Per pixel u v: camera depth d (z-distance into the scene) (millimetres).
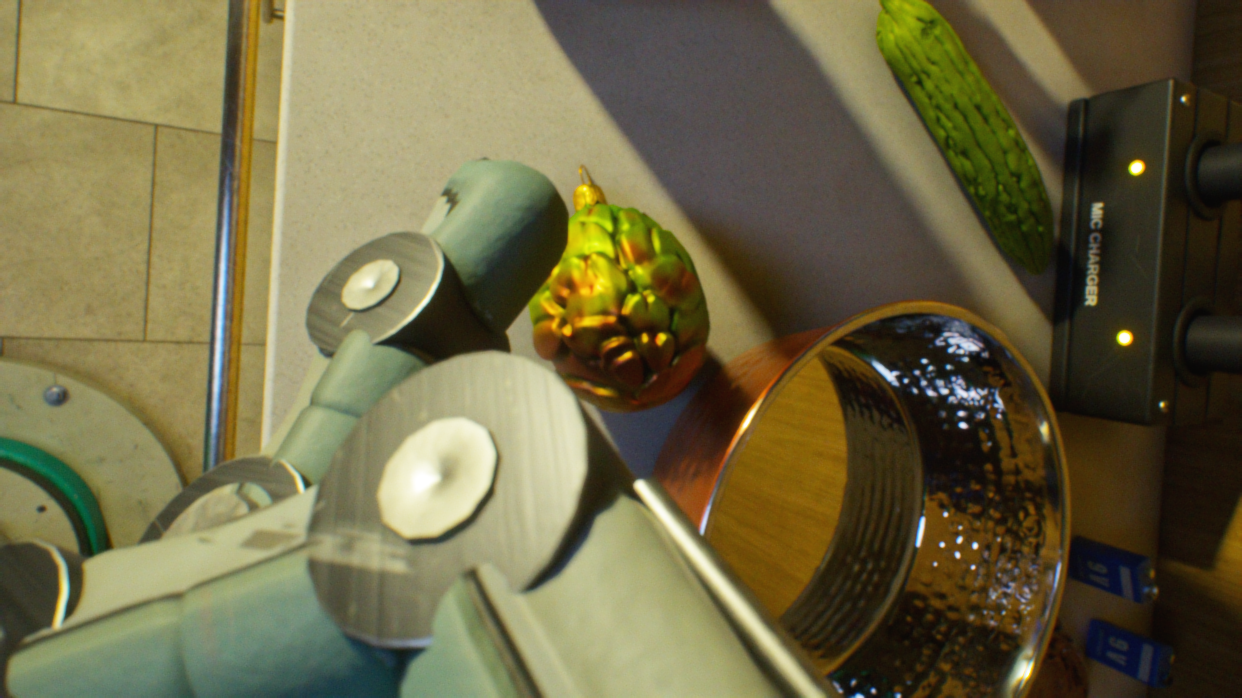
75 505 868
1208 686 499
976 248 416
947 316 296
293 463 62
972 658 350
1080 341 437
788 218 348
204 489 62
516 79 279
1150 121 408
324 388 66
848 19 361
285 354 244
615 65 300
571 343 237
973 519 375
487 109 274
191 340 1004
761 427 342
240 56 302
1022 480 353
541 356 252
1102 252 428
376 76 255
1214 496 502
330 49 247
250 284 1036
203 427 1015
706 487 255
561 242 85
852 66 364
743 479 338
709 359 329
